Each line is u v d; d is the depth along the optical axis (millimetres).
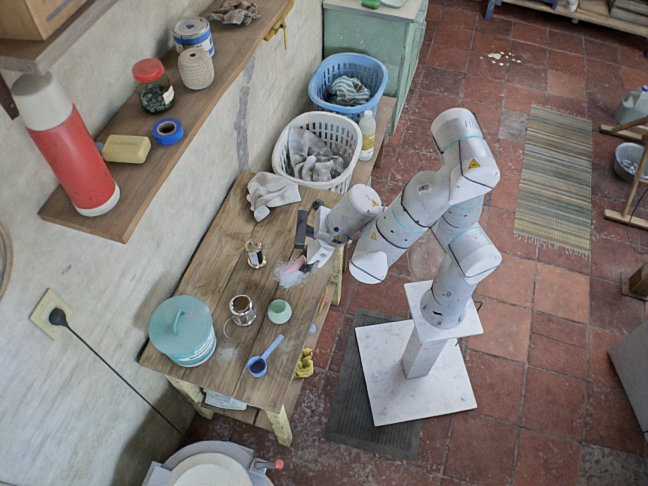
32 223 863
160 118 1008
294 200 1704
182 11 1154
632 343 1986
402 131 2986
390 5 2190
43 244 907
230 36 1178
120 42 966
